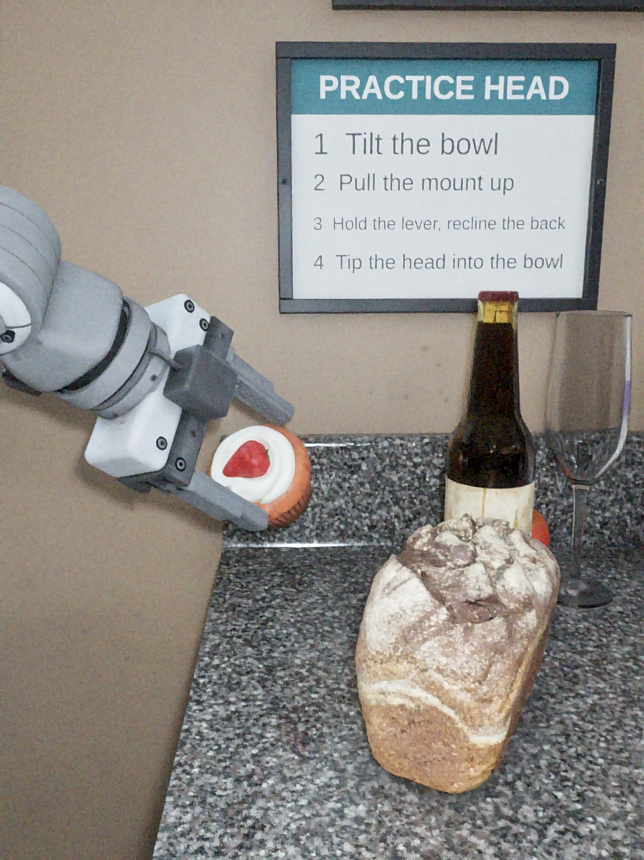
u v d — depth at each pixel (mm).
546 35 643
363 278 674
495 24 640
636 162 667
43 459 707
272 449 543
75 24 630
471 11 637
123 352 426
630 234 680
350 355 695
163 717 767
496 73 642
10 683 754
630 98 656
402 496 701
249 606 592
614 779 397
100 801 785
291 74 637
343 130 648
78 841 794
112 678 756
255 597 607
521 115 650
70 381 427
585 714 453
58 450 706
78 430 702
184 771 404
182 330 474
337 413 706
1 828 788
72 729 767
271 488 536
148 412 445
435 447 692
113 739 770
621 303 693
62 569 730
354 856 347
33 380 427
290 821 368
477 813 373
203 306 682
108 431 454
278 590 620
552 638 541
